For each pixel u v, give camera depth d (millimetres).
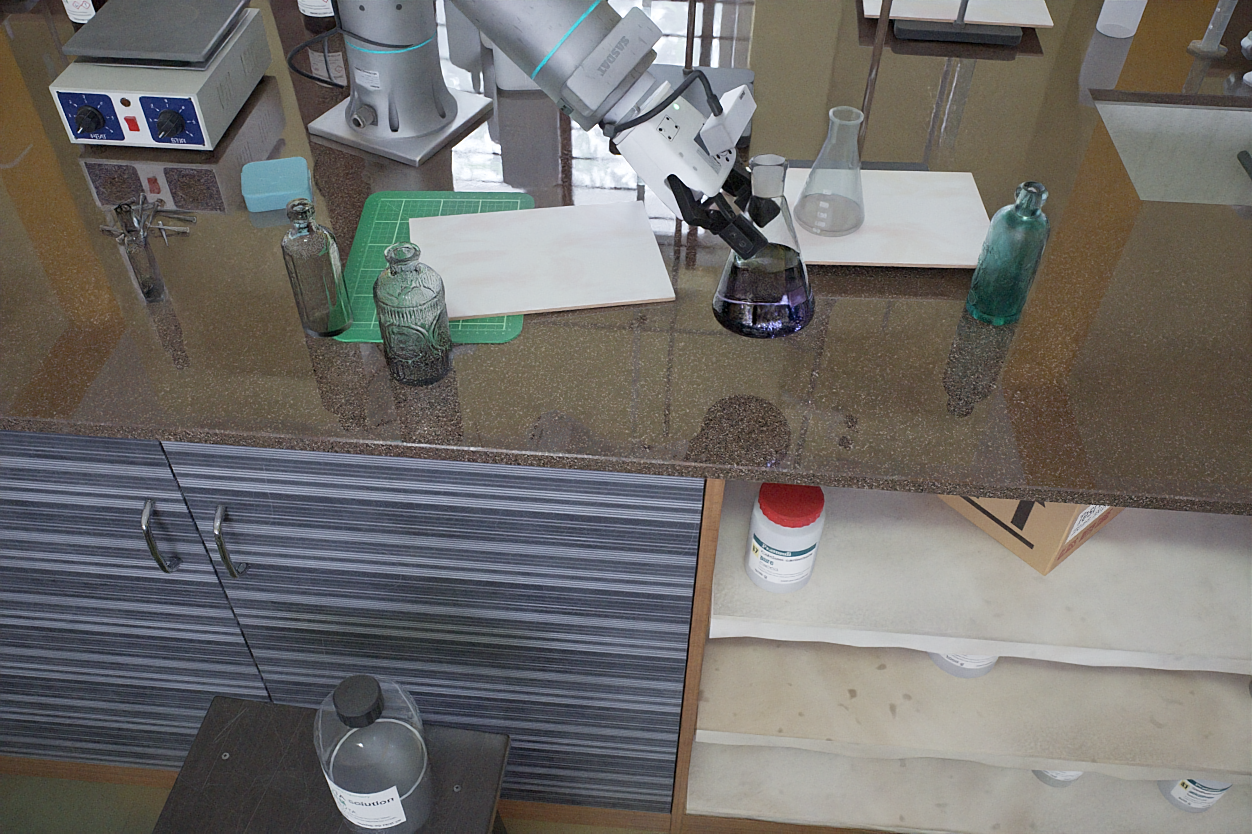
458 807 1089
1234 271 1283
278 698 1491
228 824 1075
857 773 1677
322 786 1104
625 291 1234
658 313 1219
